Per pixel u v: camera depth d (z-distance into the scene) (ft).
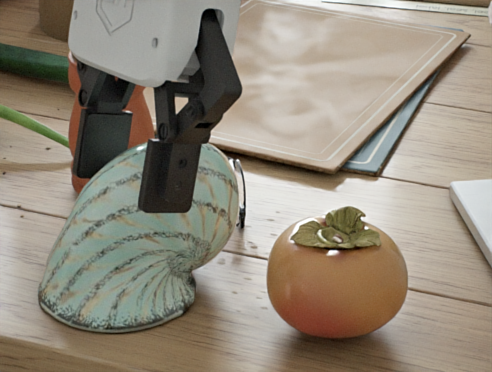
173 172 2.340
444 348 2.401
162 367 2.341
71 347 2.394
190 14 2.251
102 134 2.530
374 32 3.714
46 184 2.952
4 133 3.183
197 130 2.307
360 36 3.686
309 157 3.016
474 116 3.292
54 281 2.480
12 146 3.121
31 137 3.165
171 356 2.371
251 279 2.597
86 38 2.426
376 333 2.441
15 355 2.430
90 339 2.416
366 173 3.000
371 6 3.987
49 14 3.712
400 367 2.348
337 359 2.367
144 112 2.835
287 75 3.437
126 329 2.432
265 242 2.733
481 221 2.730
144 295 2.462
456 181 2.982
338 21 3.789
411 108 3.296
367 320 2.331
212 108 2.253
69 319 2.453
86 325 2.438
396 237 2.756
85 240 2.432
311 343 2.411
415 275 2.623
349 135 3.121
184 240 2.450
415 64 3.510
